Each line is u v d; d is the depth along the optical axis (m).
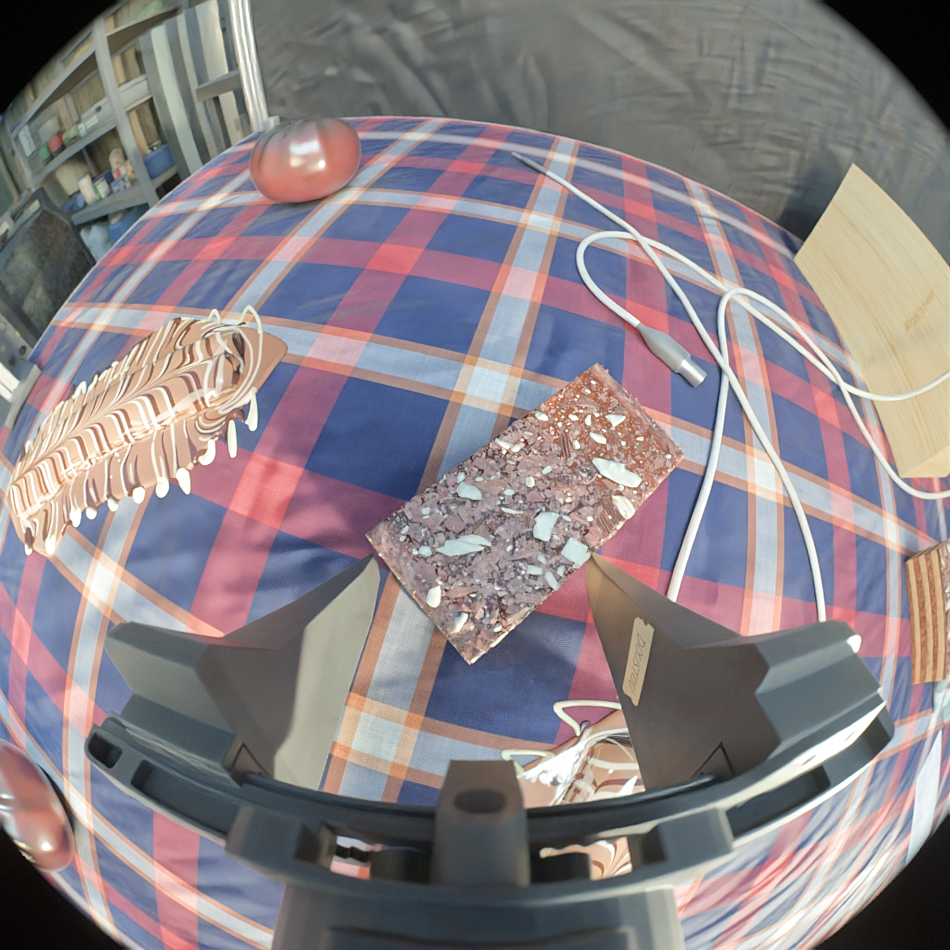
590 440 0.124
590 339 0.193
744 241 0.270
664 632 0.073
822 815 0.087
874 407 0.204
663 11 0.137
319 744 0.077
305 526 0.148
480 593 0.105
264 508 0.149
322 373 0.177
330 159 0.201
